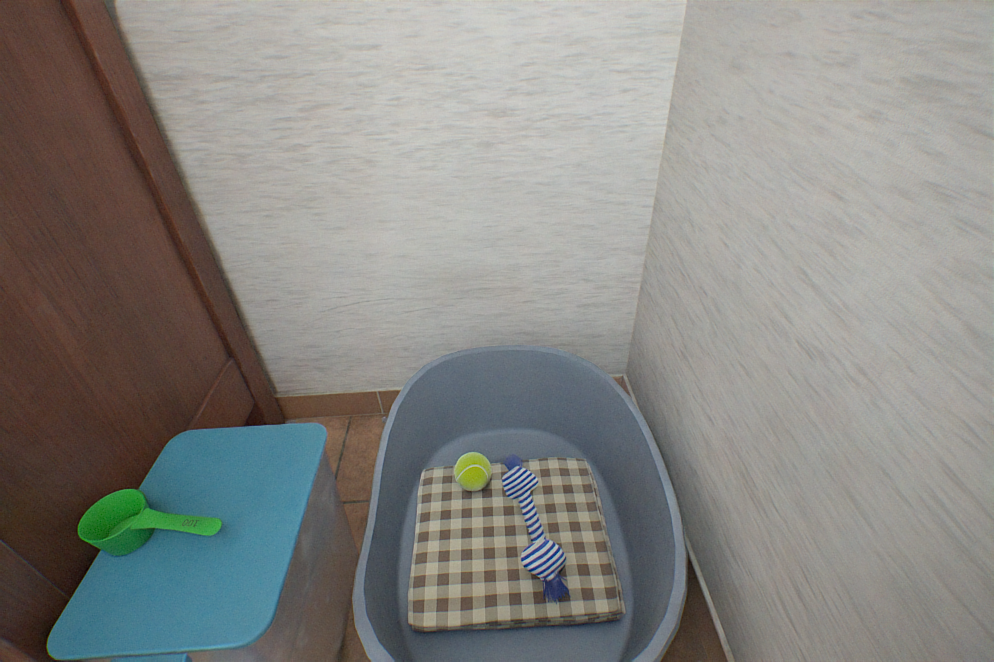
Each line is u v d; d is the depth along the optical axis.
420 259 0.881
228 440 0.656
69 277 0.556
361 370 1.029
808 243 0.446
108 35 0.619
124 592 0.500
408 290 0.918
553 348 0.940
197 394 0.785
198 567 0.519
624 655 0.692
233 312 0.886
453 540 0.798
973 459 0.303
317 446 0.643
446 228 0.847
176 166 0.762
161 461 0.632
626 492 0.832
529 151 0.776
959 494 0.314
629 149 0.783
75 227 0.568
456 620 0.702
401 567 0.811
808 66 0.432
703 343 0.676
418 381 0.904
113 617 0.481
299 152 0.759
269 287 0.899
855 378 0.397
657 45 0.697
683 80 0.692
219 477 0.609
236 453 0.638
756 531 0.564
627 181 0.814
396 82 0.708
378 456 0.842
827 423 0.434
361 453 1.014
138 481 0.645
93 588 0.505
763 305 0.524
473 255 0.881
